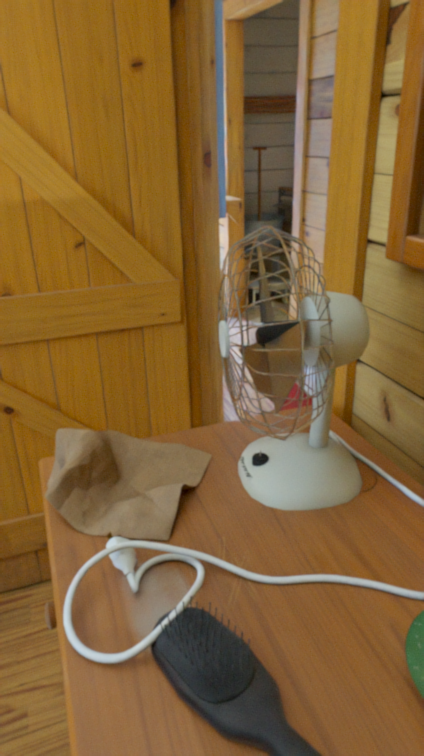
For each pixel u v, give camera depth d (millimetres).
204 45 1463
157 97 1447
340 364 618
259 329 616
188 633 461
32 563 1857
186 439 792
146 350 1704
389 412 790
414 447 750
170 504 630
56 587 543
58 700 1519
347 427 811
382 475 691
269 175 4785
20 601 1838
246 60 4376
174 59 1451
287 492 639
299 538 595
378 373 809
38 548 1824
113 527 610
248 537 598
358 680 444
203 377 1824
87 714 425
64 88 1382
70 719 424
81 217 1480
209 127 1543
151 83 1430
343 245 800
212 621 472
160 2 1372
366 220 760
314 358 617
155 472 704
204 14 1437
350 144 746
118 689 442
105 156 1457
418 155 629
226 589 532
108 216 1502
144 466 714
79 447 652
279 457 683
